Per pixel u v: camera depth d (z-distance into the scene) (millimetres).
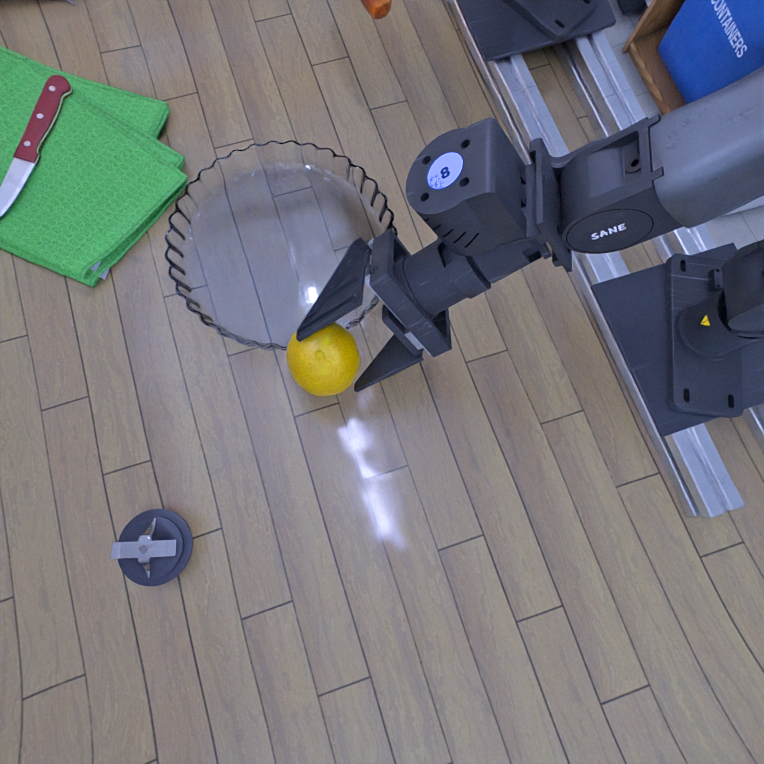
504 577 519
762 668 505
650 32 1795
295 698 487
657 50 1785
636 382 529
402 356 448
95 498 529
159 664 491
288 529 525
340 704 486
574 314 595
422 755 477
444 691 491
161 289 590
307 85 668
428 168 321
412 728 482
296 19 695
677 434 520
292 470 541
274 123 652
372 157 642
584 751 482
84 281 580
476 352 580
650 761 482
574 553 526
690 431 526
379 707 486
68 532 520
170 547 467
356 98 665
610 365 580
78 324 577
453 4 694
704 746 488
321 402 560
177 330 578
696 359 524
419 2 708
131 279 592
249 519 527
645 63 1772
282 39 686
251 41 684
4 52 637
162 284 592
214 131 646
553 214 336
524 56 689
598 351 583
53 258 565
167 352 571
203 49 679
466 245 339
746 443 560
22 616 499
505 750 480
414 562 520
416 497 537
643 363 532
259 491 534
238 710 483
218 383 563
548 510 537
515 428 558
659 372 530
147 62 671
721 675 502
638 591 518
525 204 333
